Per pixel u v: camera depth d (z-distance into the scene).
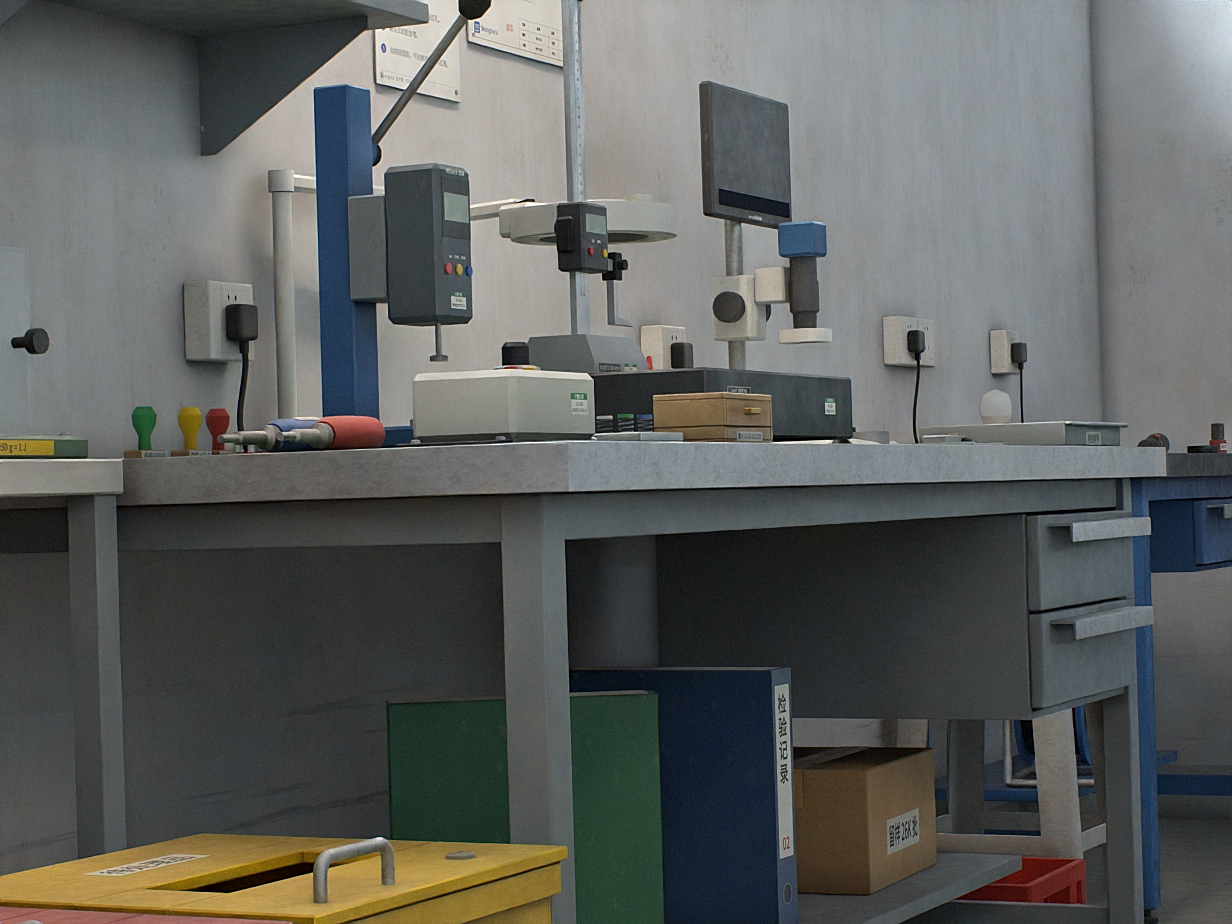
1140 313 6.154
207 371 3.045
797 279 3.833
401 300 2.605
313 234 3.250
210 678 3.031
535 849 2.143
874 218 4.925
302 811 3.188
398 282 2.606
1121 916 3.752
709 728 3.193
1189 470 4.791
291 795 3.168
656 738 2.845
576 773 2.835
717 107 3.778
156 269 2.965
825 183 4.718
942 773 5.153
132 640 2.905
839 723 4.696
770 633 3.515
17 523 2.473
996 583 3.382
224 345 3.013
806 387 2.989
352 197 2.633
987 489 3.263
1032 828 4.635
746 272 4.400
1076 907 3.791
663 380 2.774
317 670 3.227
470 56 3.607
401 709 2.816
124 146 2.920
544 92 3.792
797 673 3.499
